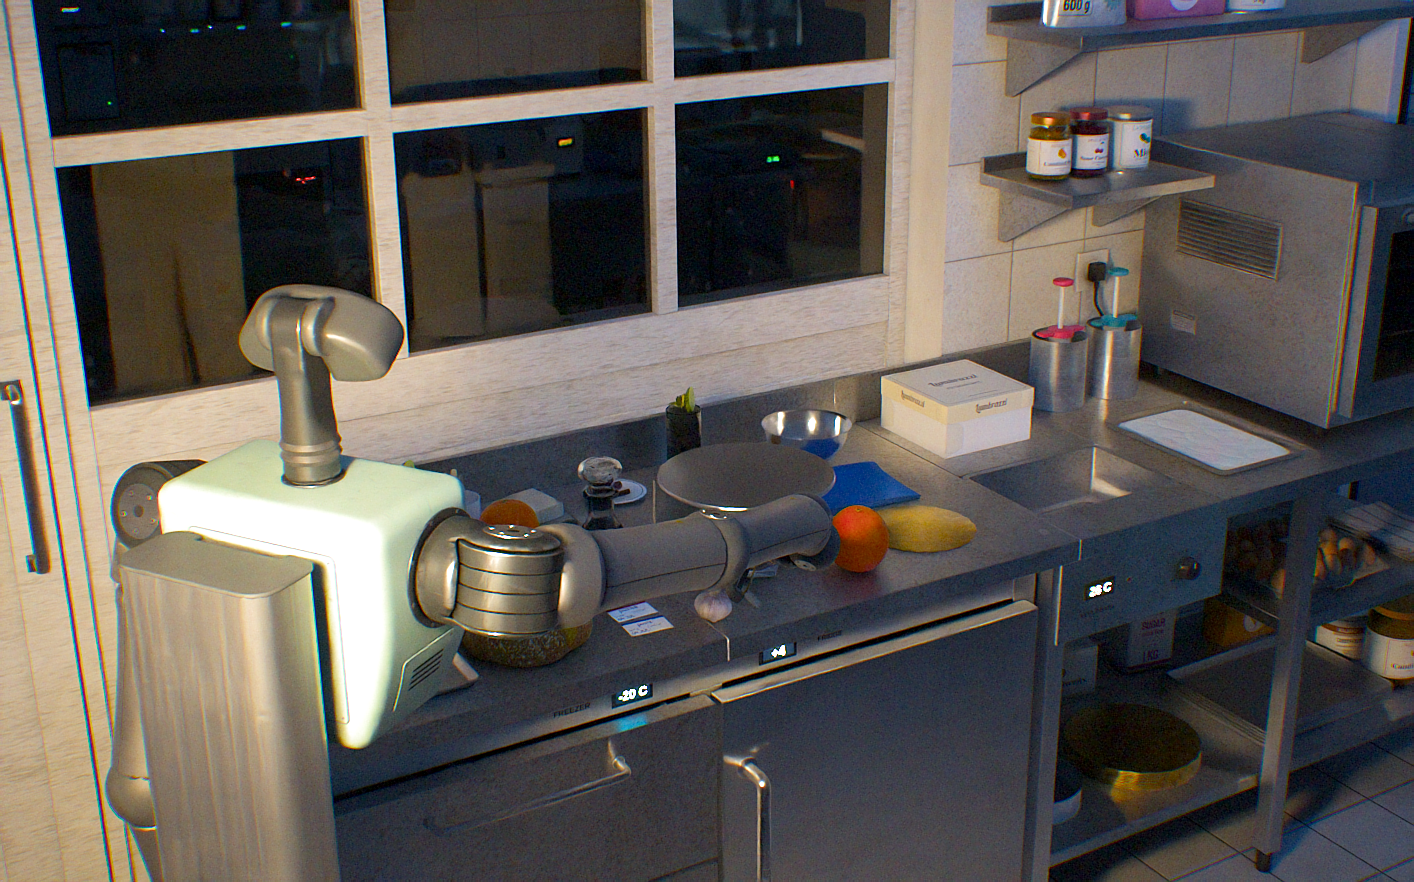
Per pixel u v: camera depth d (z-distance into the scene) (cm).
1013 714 292.5
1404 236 358.0
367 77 286.2
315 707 174.4
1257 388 343.1
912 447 330.4
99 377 344.2
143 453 285.5
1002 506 302.4
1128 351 352.7
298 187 715.5
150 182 292.8
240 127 277.9
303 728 173.1
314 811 176.8
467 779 238.5
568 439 310.5
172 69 692.5
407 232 881.9
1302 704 364.3
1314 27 376.7
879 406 346.0
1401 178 319.0
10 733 285.8
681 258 590.2
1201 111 370.6
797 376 352.6
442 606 177.3
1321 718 359.7
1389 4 356.5
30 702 286.0
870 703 274.3
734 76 322.6
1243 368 345.5
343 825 230.3
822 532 227.6
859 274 357.0
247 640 166.6
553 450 309.5
